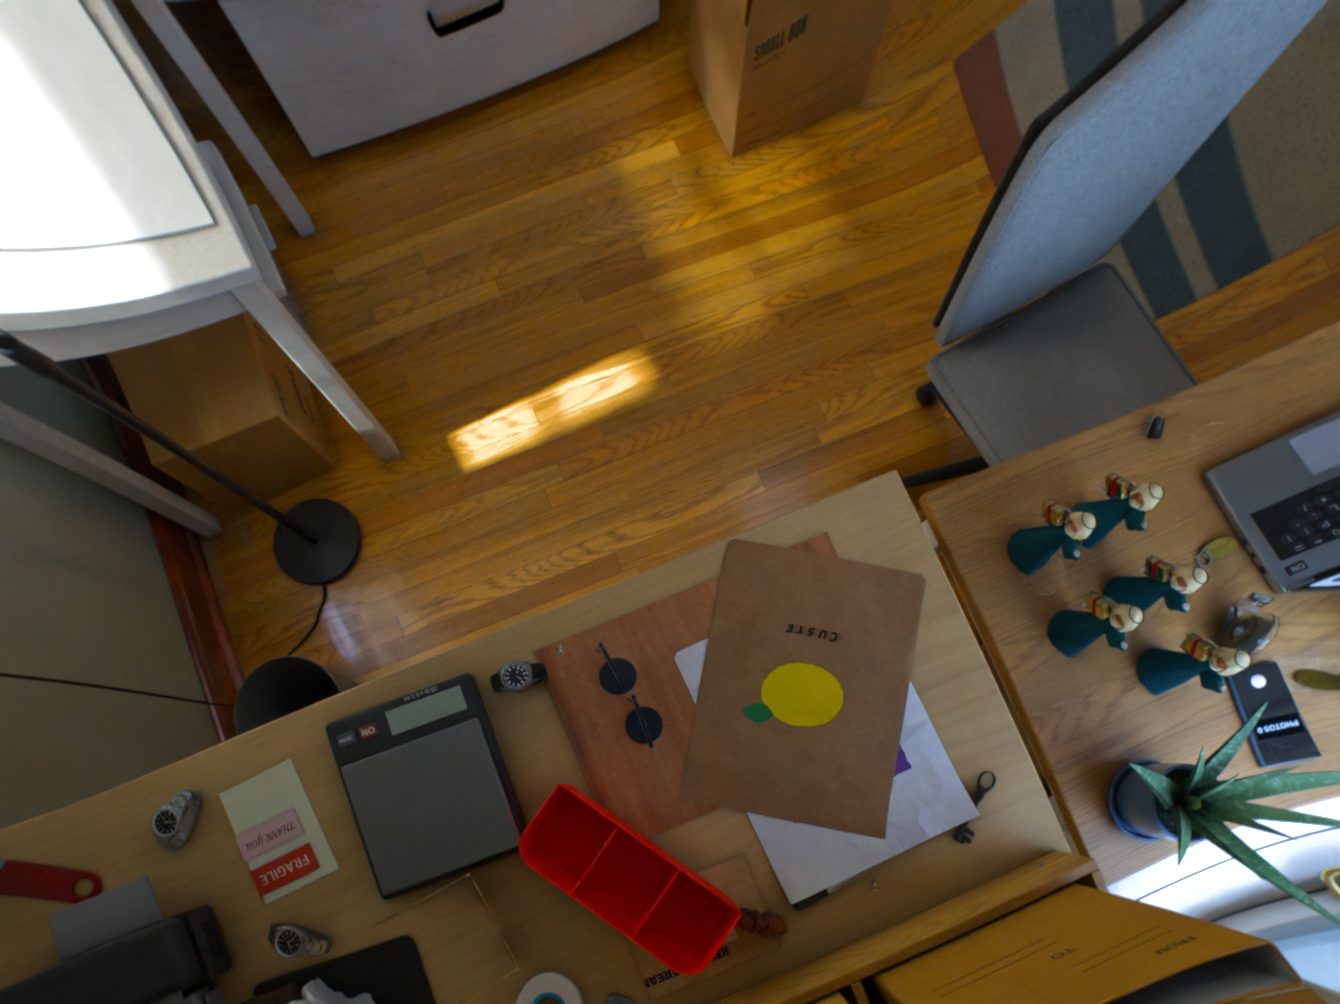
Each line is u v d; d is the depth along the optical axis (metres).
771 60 1.737
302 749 0.919
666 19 1.990
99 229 1.116
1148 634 1.058
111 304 1.115
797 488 1.848
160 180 1.125
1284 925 1.007
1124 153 1.098
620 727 0.920
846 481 1.850
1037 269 1.260
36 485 1.403
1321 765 1.037
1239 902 1.065
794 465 1.855
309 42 1.739
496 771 0.884
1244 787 0.872
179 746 1.478
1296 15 1.113
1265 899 1.066
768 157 1.952
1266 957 0.574
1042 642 1.056
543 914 0.897
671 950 0.868
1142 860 1.022
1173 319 1.900
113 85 1.135
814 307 1.902
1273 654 1.055
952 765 0.916
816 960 0.882
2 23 1.136
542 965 0.891
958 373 1.399
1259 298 1.902
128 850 0.905
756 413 1.869
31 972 0.890
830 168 1.949
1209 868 1.070
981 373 1.394
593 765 0.914
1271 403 1.096
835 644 0.929
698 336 1.892
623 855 0.899
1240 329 1.895
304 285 1.910
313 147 1.894
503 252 1.919
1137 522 0.961
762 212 1.933
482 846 0.873
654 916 0.890
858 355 1.887
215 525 1.809
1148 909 0.674
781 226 1.928
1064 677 1.051
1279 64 1.947
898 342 1.892
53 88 1.132
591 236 1.924
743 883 0.898
